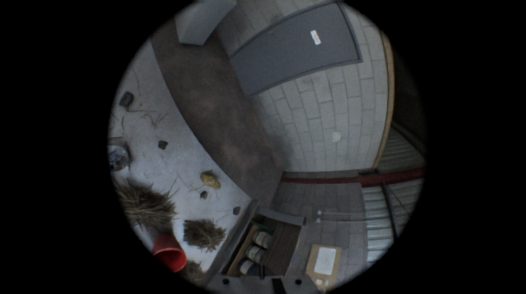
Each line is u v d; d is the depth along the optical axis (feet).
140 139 0.433
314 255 2.535
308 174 7.499
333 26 1.686
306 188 6.490
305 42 2.684
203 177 0.934
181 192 0.728
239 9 2.025
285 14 1.958
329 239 2.948
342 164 5.824
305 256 2.683
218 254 0.773
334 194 5.017
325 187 5.792
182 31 1.400
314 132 5.413
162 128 0.640
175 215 0.583
